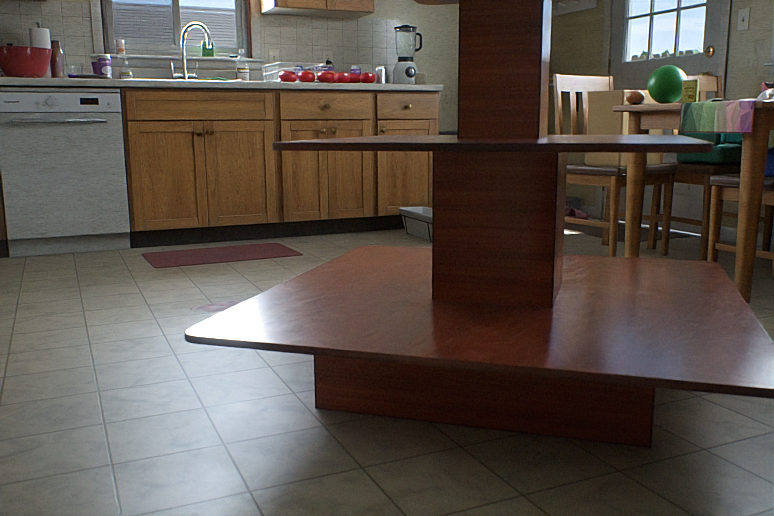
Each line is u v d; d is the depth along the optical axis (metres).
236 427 1.673
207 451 1.551
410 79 4.672
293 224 4.461
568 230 4.630
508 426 1.632
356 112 4.407
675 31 4.425
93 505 1.334
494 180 1.773
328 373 1.744
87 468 1.478
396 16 5.052
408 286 2.031
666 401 1.811
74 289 3.085
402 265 2.330
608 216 4.045
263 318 1.708
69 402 1.830
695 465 1.474
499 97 1.784
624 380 1.311
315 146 1.572
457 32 5.264
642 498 1.346
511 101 1.777
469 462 1.493
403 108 4.529
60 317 2.638
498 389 1.623
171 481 1.422
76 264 3.636
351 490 1.382
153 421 1.710
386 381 1.702
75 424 1.695
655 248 3.960
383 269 2.268
